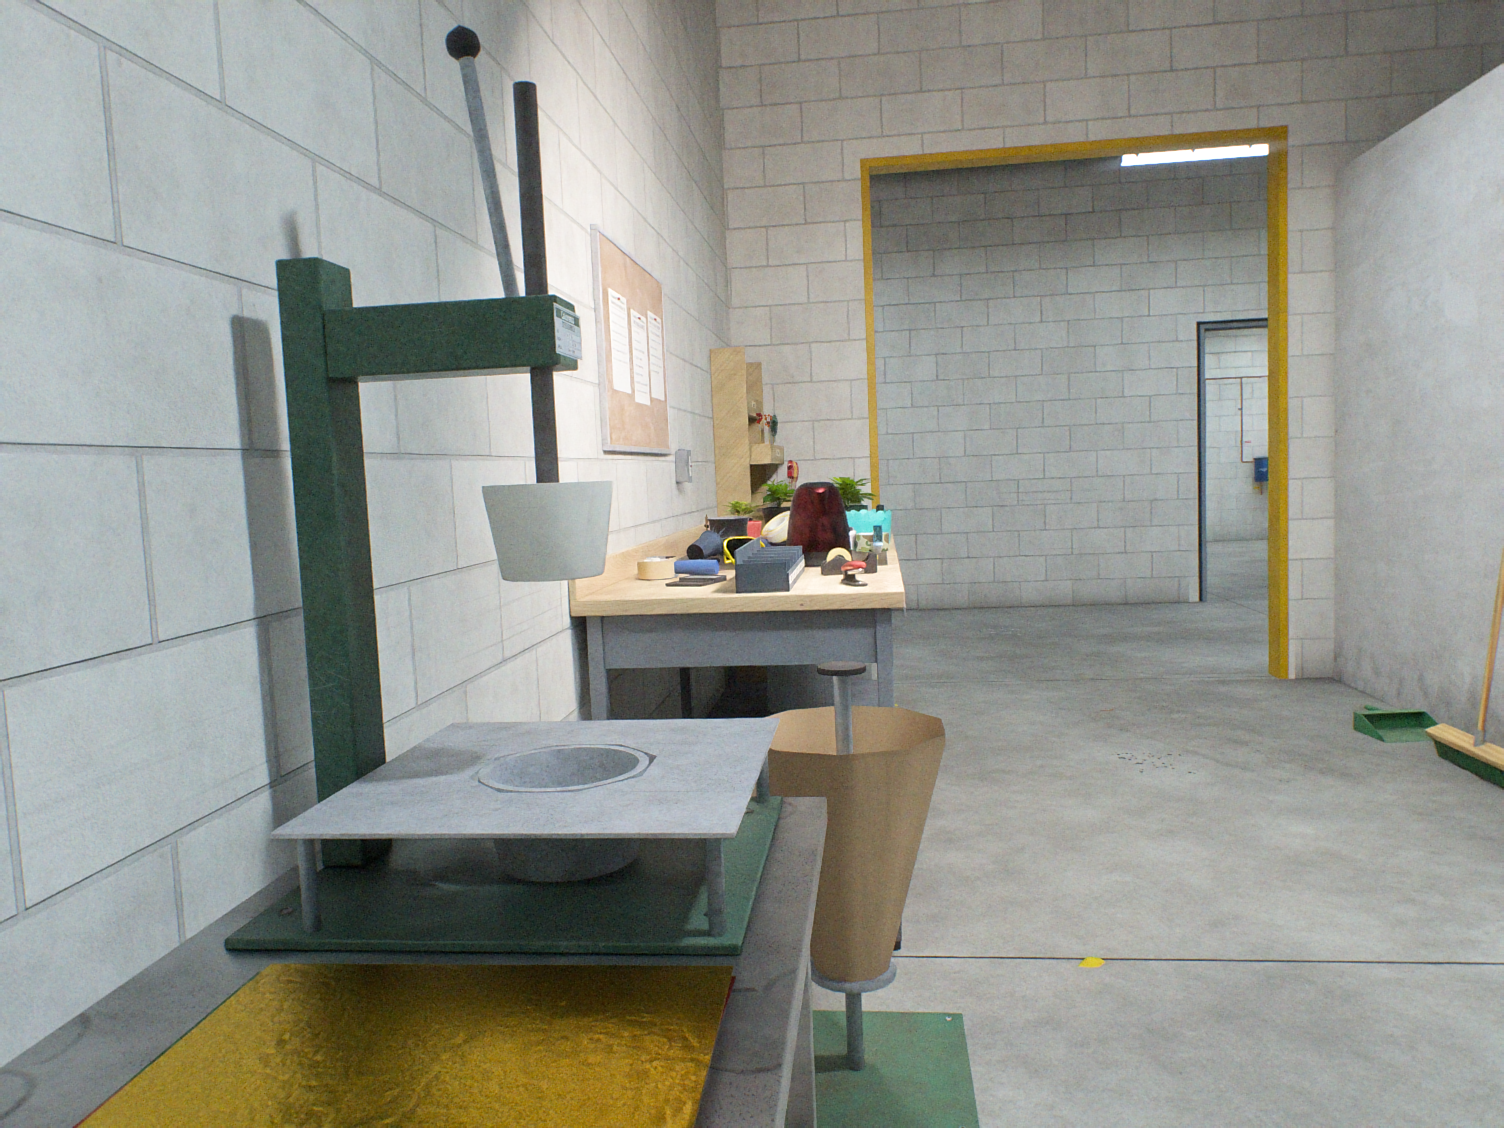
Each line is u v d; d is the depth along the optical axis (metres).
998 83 5.406
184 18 1.202
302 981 0.999
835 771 1.856
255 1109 0.795
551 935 1.090
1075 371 8.416
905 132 5.481
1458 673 4.263
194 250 1.206
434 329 1.237
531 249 1.242
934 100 5.450
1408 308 4.565
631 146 3.456
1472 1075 1.995
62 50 1.018
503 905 1.172
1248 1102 1.942
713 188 5.245
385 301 1.675
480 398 2.064
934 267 8.473
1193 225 8.218
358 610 1.314
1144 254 8.279
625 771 1.364
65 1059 0.912
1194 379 8.316
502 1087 0.809
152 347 1.131
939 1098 1.978
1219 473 14.032
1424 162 4.394
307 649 1.291
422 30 1.849
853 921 1.961
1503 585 3.699
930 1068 2.078
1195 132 5.313
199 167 1.220
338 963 1.074
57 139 1.008
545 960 1.061
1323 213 5.281
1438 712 4.427
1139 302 8.314
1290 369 5.362
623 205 3.316
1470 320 4.094
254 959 1.092
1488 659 3.728
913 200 8.447
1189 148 5.434
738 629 2.590
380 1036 0.892
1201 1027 2.202
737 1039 0.897
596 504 1.240
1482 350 4.020
